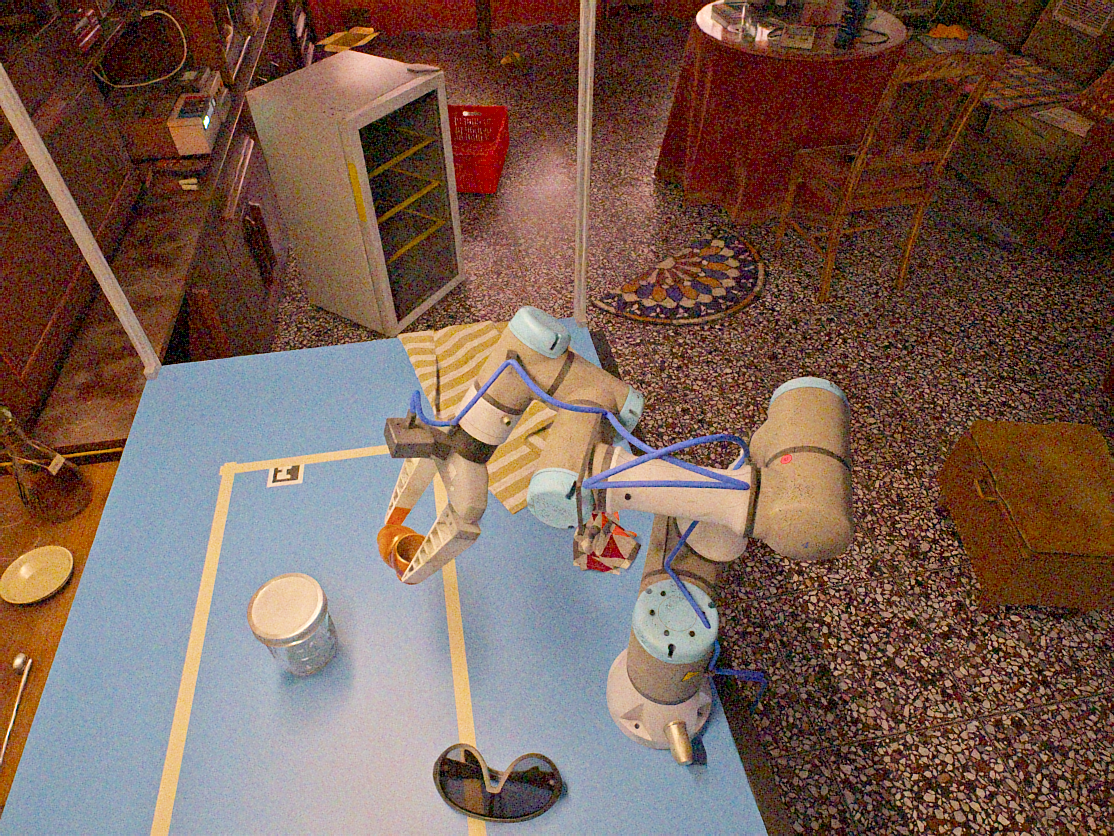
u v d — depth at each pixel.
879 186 2.645
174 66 2.460
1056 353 2.635
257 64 2.894
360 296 2.664
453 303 2.903
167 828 0.781
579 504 0.615
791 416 0.648
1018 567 1.693
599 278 3.018
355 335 2.761
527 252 3.170
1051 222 2.981
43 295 1.443
